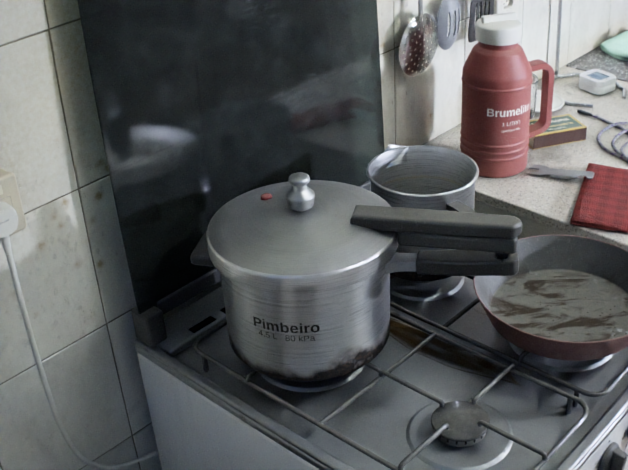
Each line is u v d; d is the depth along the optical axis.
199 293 1.270
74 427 1.168
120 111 1.065
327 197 1.056
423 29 1.408
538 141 1.533
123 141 1.084
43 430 1.129
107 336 1.164
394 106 1.473
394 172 1.262
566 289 1.161
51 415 1.132
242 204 1.067
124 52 1.041
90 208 1.078
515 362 1.063
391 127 1.485
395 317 1.158
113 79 1.042
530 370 1.051
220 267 0.994
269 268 0.957
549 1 1.753
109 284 1.139
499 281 1.176
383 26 1.385
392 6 1.386
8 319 1.035
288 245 0.977
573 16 1.849
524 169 1.475
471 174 1.210
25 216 1.010
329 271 0.950
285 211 1.026
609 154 1.510
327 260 0.960
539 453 0.917
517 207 1.374
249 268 0.962
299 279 0.947
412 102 1.507
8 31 0.917
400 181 1.274
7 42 0.921
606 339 1.065
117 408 1.218
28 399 1.095
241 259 0.974
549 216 1.339
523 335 1.027
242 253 0.980
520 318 1.113
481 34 1.362
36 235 1.030
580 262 1.194
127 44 1.040
